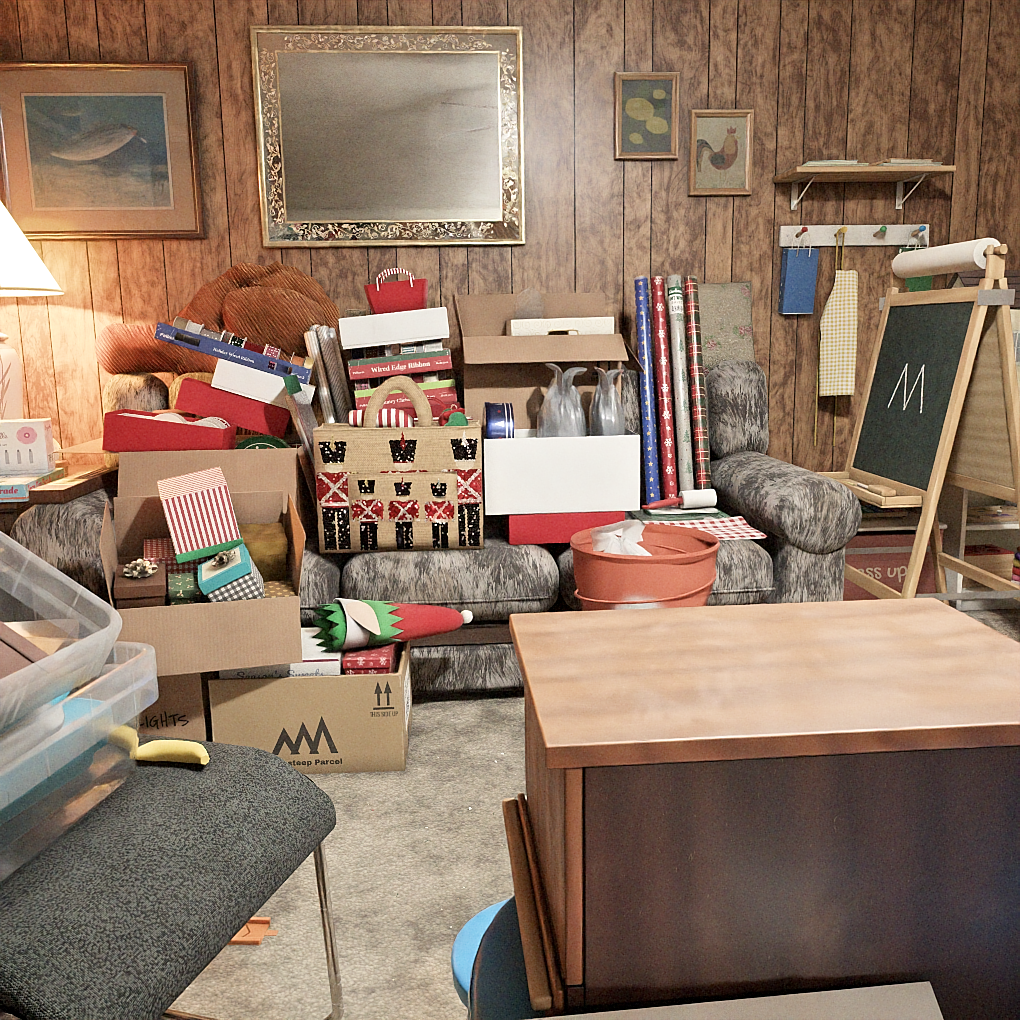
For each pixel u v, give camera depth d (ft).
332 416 9.621
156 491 8.294
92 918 2.950
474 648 8.352
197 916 3.158
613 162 10.751
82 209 10.380
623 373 10.190
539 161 10.689
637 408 10.168
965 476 9.483
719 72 10.666
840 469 11.587
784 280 11.006
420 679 8.308
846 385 10.917
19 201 10.313
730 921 2.003
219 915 3.223
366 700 7.039
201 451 8.366
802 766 1.953
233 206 10.528
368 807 6.606
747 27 10.604
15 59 10.103
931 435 8.709
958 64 10.848
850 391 10.918
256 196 10.527
